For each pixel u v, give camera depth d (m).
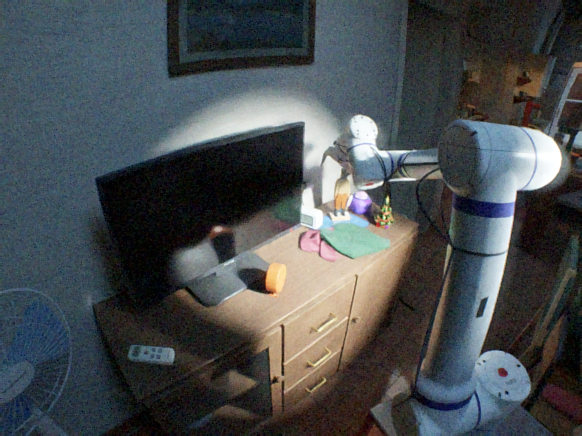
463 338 0.518
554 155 0.446
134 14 0.712
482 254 0.471
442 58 2.401
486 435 0.670
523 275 2.407
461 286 0.505
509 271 2.468
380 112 1.728
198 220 0.927
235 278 1.101
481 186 0.442
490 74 4.242
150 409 0.696
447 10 1.893
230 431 1.193
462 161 0.454
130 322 0.900
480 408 0.588
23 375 0.560
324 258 1.233
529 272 2.438
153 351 0.793
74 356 0.956
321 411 1.474
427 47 2.295
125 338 0.841
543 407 0.984
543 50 5.077
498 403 0.591
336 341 1.322
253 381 1.111
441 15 2.073
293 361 1.123
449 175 0.492
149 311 0.953
